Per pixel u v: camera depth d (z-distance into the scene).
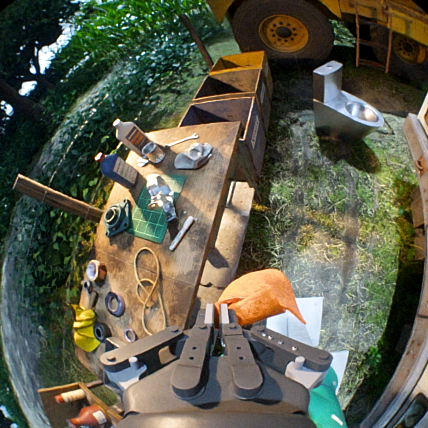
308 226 1.302
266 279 0.290
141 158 0.894
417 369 0.263
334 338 0.960
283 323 1.133
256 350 0.102
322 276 1.153
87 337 0.648
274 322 1.158
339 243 1.174
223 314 0.135
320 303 1.086
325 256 1.188
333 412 0.143
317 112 1.292
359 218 1.161
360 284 1.020
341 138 1.332
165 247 0.674
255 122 1.188
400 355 0.584
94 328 0.637
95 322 0.662
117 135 0.757
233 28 1.392
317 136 1.489
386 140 1.197
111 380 0.066
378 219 1.092
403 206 1.010
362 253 1.081
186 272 0.614
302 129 1.569
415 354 0.340
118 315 0.657
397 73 1.147
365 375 0.717
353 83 1.504
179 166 0.763
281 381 0.059
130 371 0.070
